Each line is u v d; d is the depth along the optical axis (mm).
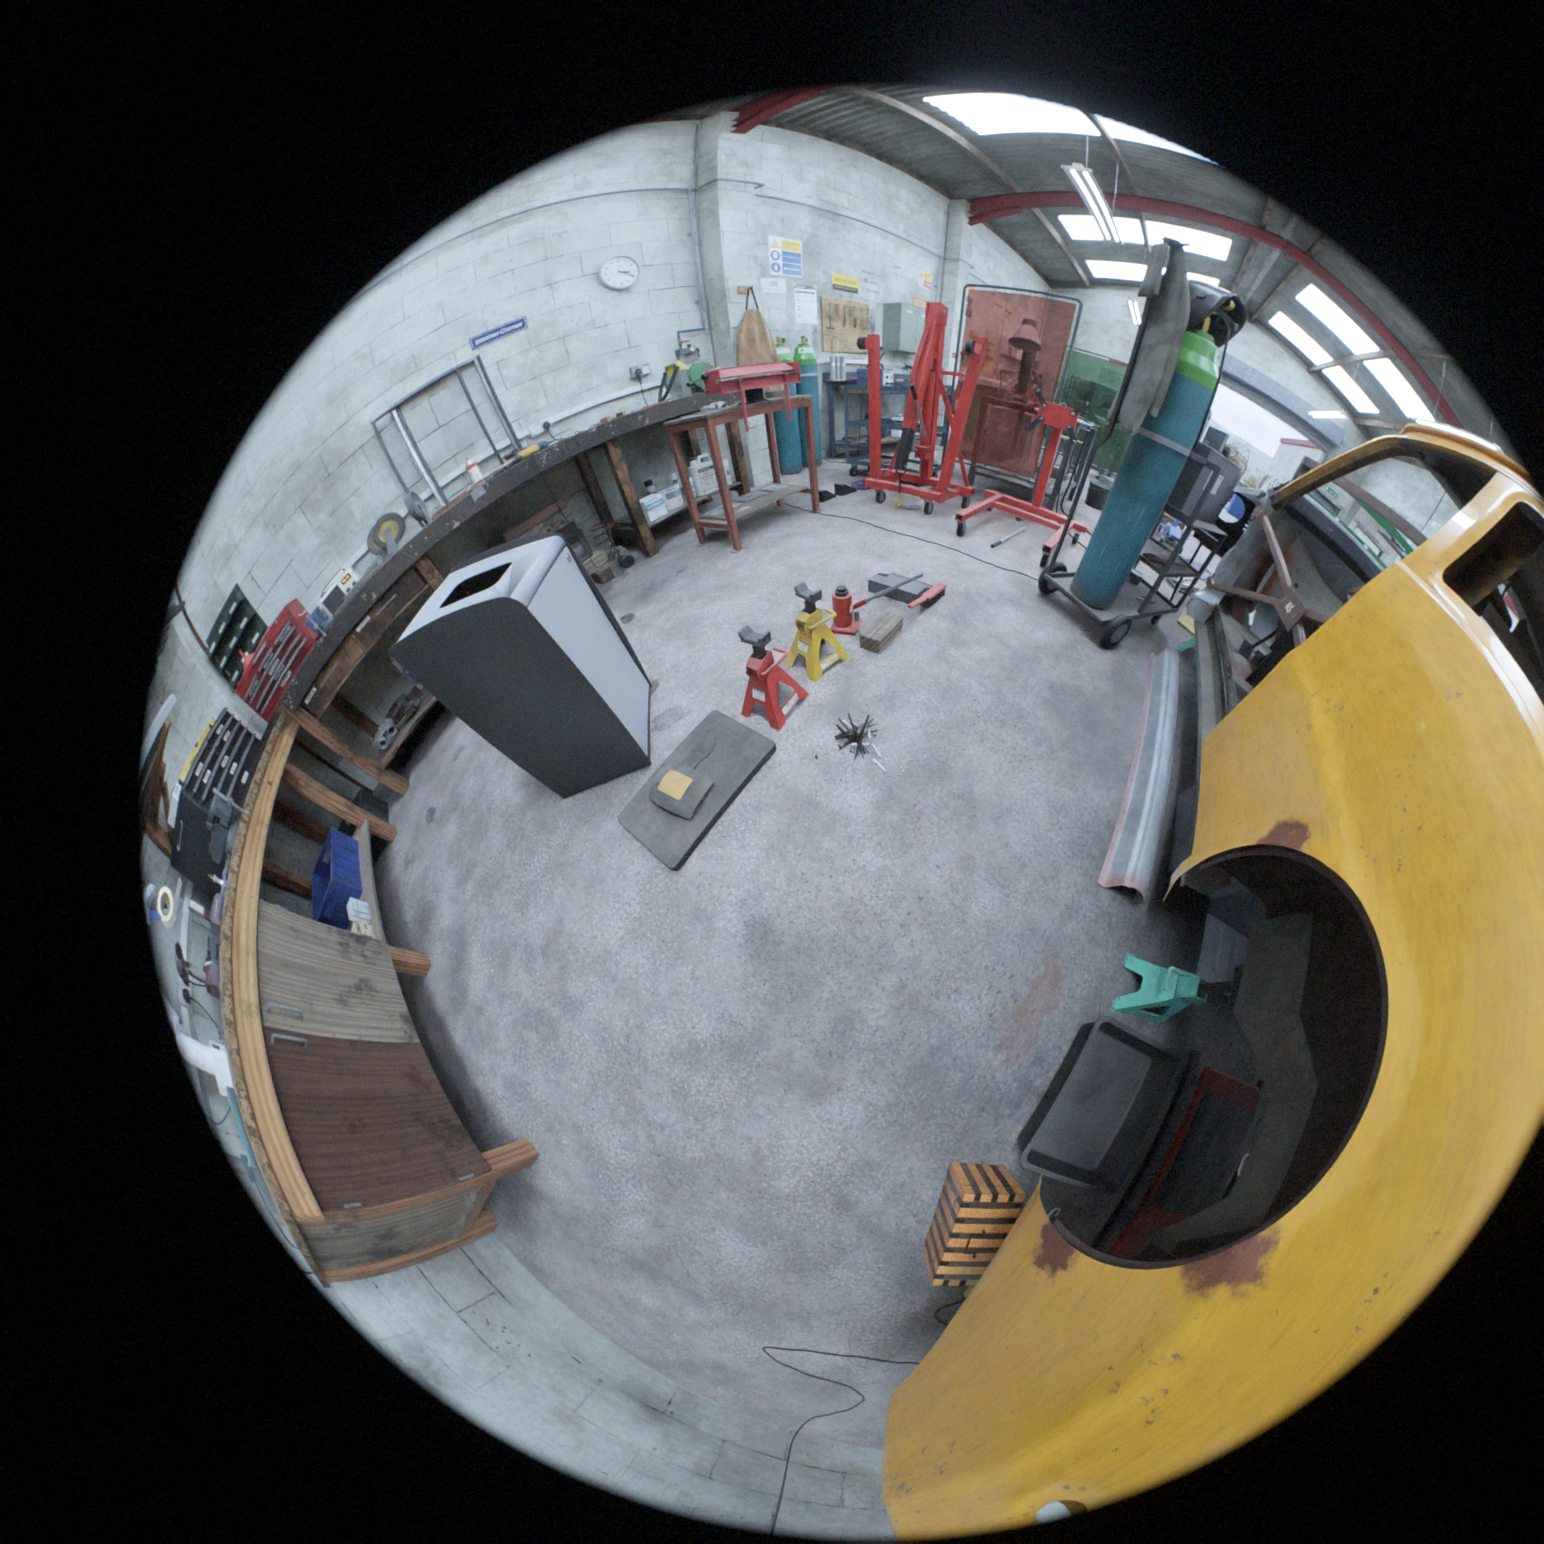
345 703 638
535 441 899
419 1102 290
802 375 1733
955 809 1030
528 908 844
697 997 788
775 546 1734
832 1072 728
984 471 2134
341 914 459
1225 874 565
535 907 849
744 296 837
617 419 942
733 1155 614
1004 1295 213
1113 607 1374
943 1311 389
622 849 949
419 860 865
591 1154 551
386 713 964
